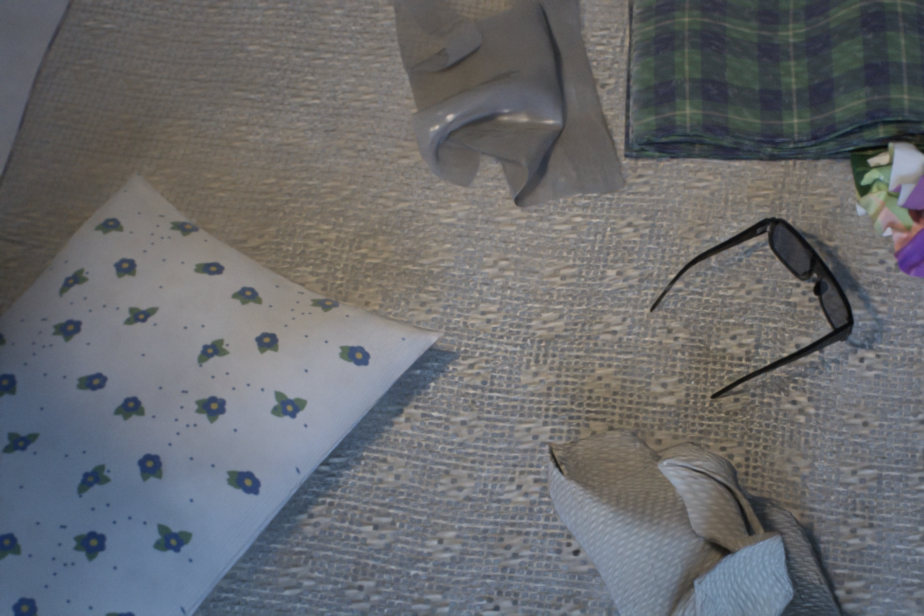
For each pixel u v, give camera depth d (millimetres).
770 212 2081
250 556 1867
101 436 1797
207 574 1780
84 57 2236
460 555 1865
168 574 1753
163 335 1859
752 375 1934
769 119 2111
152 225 1964
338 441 1879
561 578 1849
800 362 1973
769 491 1904
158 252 1933
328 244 2070
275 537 1878
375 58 2224
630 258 2051
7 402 1821
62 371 1839
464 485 1906
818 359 1986
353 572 1867
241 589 1849
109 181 2136
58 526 1747
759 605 1697
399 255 2061
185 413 1812
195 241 1950
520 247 2073
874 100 2069
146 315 1875
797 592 1796
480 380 1970
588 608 1832
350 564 1871
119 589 1732
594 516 1777
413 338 1917
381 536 1887
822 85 2114
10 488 1769
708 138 2100
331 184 2115
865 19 2121
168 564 1755
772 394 1954
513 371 1986
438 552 1867
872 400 1949
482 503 1895
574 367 1978
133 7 2267
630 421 1951
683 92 2110
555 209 2099
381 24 2242
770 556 1671
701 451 1802
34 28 2234
